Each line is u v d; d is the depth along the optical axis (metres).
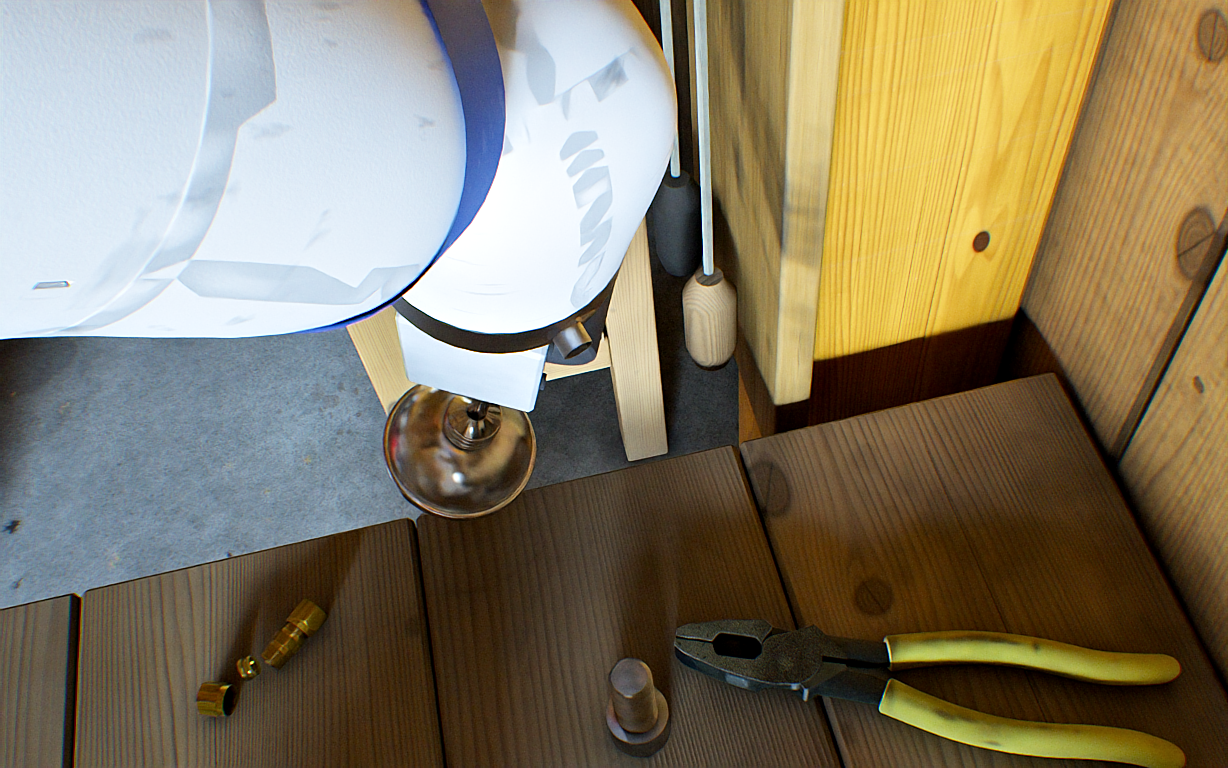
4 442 1.796
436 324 0.322
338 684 0.600
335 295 0.191
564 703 0.583
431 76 0.183
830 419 0.756
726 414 1.702
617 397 1.555
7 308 0.142
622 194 0.264
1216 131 0.475
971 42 0.522
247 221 0.161
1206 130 0.482
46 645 0.627
